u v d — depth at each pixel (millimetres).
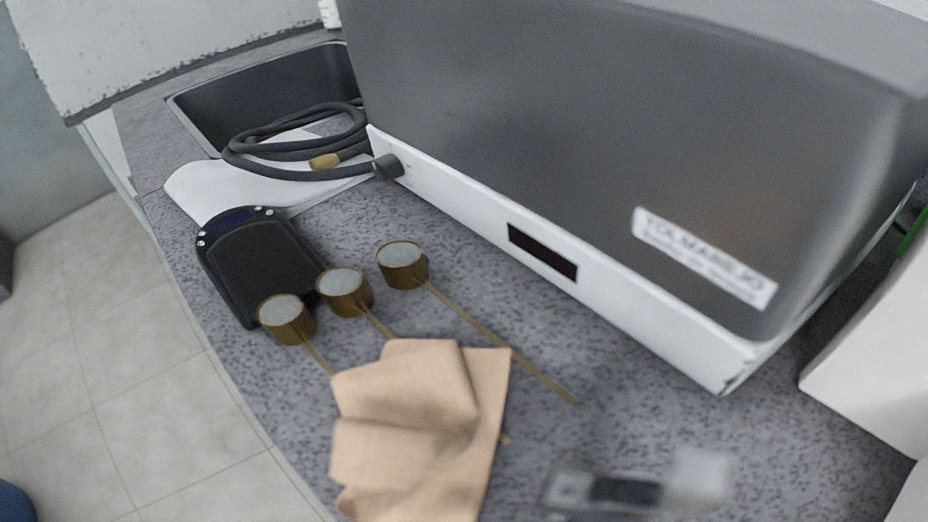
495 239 370
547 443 276
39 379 1366
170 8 802
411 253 358
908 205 401
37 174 1870
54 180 1957
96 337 1496
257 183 467
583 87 202
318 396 311
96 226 2007
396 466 208
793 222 162
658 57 161
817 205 149
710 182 184
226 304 376
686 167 189
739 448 257
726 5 155
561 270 323
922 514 161
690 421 275
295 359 333
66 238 1975
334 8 878
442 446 222
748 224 181
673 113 175
